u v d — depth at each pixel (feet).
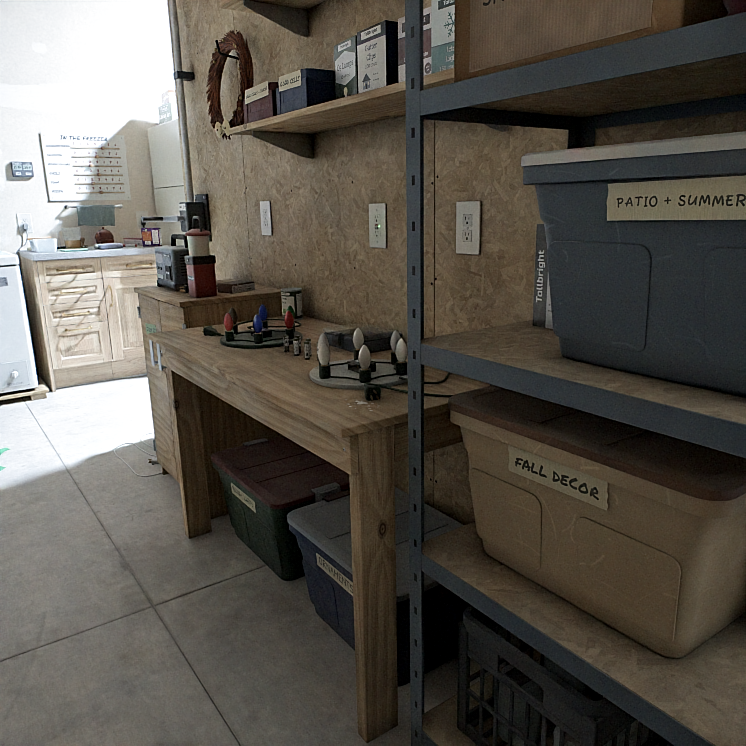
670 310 2.759
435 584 4.937
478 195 5.265
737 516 2.906
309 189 7.433
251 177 8.608
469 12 3.346
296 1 6.564
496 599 3.629
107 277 14.214
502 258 5.163
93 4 14.700
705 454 2.999
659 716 2.821
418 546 4.129
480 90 3.074
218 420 7.931
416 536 4.129
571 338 3.233
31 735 4.837
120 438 11.104
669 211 2.614
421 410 4.036
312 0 6.543
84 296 14.018
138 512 8.370
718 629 3.281
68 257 13.564
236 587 6.668
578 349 3.224
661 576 2.981
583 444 3.128
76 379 14.459
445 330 5.879
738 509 2.722
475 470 3.908
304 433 4.554
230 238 9.506
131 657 5.658
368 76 5.338
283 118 6.018
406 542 5.497
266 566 7.046
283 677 5.377
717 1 2.587
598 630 3.349
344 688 5.240
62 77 14.629
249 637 5.887
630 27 2.649
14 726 4.925
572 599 3.535
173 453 8.704
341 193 6.905
